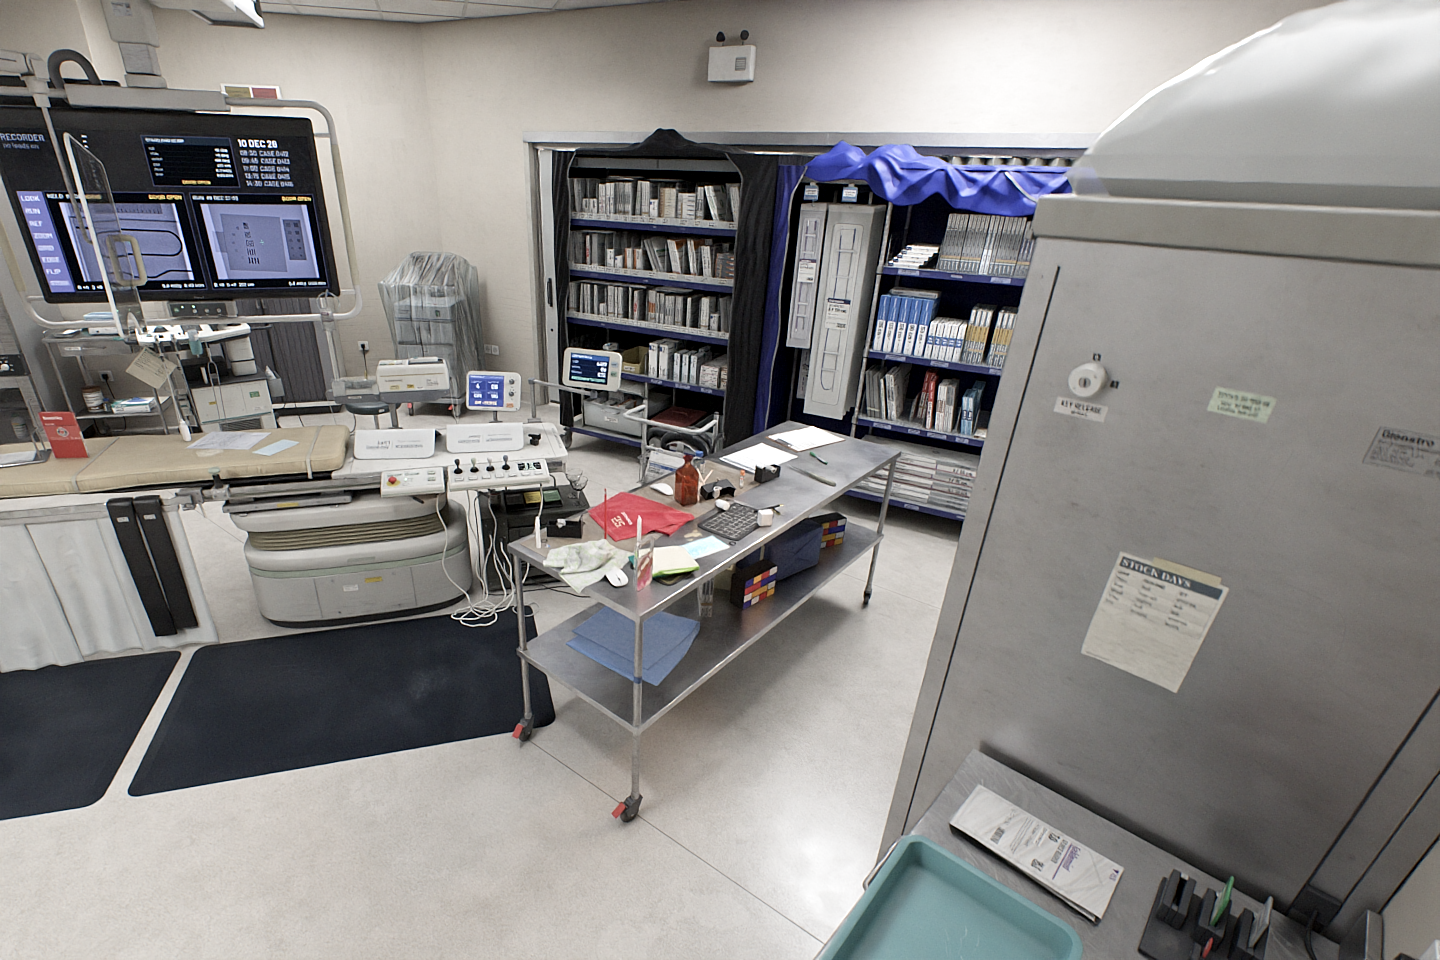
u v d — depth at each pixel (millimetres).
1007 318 3706
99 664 3050
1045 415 1185
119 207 3273
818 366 4341
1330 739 1046
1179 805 1226
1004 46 3840
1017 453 1236
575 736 2749
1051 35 3727
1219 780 1169
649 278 4597
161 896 2119
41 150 3107
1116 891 1174
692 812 2439
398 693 2929
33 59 2428
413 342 5870
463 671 3065
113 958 1953
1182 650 1147
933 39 3984
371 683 2981
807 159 4311
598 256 4778
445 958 1974
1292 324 937
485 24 5304
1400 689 973
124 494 4593
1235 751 1139
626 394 5492
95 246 2488
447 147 5899
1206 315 996
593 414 5298
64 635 2963
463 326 6047
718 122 4738
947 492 4235
